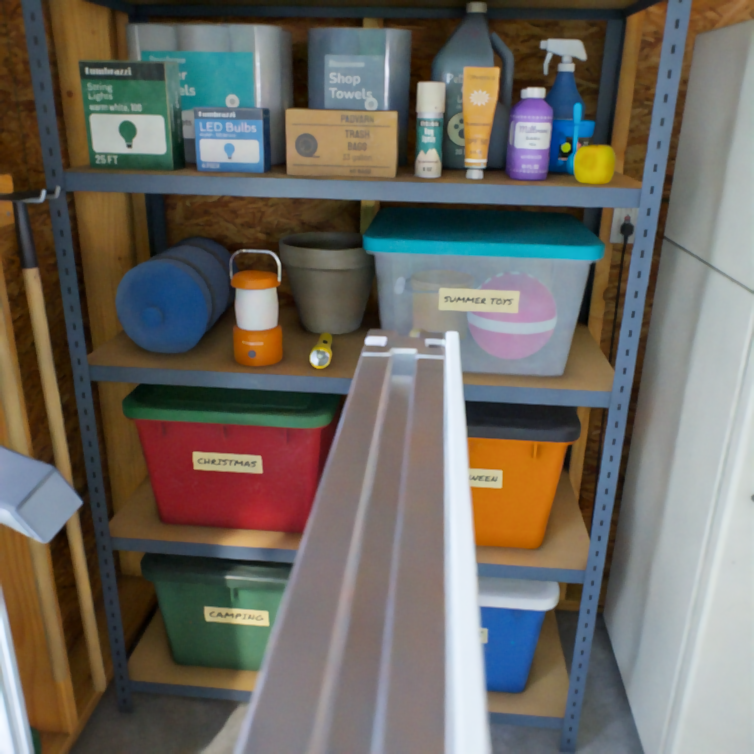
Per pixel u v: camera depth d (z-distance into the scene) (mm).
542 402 1454
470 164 1400
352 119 1367
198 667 1866
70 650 2001
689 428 1529
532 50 1836
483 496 1600
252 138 1412
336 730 146
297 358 1583
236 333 1520
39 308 1355
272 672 149
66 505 342
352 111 1362
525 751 1763
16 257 1657
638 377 2113
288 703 141
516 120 1369
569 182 1376
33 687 1696
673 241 1700
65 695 1700
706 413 1439
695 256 1561
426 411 275
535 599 1644
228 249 2092
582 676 1678
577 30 1810
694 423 1502
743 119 1332
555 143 1459
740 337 1297
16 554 1563
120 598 2211
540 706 1767
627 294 1357
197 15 1711
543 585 1702
